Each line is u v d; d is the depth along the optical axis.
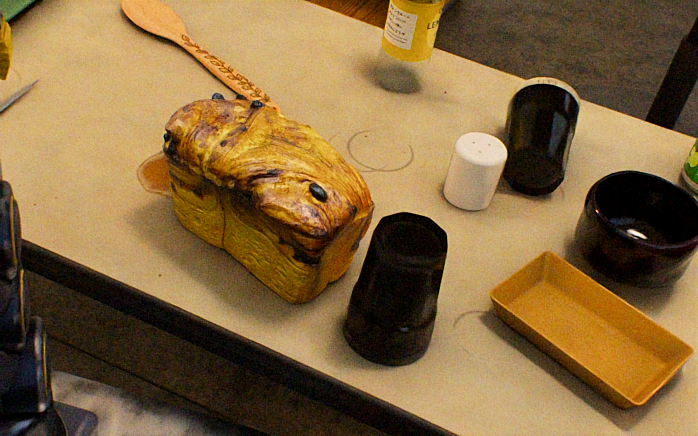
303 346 0.882
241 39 1.253
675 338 0.918
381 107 1.185
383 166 1.099
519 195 1.095
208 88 1.162
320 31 1.296
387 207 1.046
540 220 1.067
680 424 0.881
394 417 0.849
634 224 1.043
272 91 1.177
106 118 1.090
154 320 0.947
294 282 0.892
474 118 1.196
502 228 1.047
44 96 1.103
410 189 1.075
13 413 0.619
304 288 0.895
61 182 1.000
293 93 1.180
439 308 0.944
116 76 1.152
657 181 1.013
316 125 1.138
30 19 1.213
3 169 1.002
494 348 0.915
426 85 1.236
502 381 0.887
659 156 1.190
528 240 1.039
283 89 1.184
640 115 2.390
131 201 0.994
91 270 0.917
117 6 1.266
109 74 1.153
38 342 0.613
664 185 1.012
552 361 0.914
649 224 1.039
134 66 1.173
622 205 1.037
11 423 0.621
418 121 1.175
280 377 0.916
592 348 0.931
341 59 1.253
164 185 1.019
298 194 0.842
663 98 2.150
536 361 0.911
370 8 2.636
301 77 1.209
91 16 1.239
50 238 0.939
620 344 0.940
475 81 1.260
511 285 0.949
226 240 0.944
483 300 0.961
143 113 1.107
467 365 0.894
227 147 0.868
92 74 1.148
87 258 0.926
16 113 1.073
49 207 0.970
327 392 0.868
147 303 0.903
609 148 1.189
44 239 0.937
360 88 1.210
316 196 0.845
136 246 0.947
